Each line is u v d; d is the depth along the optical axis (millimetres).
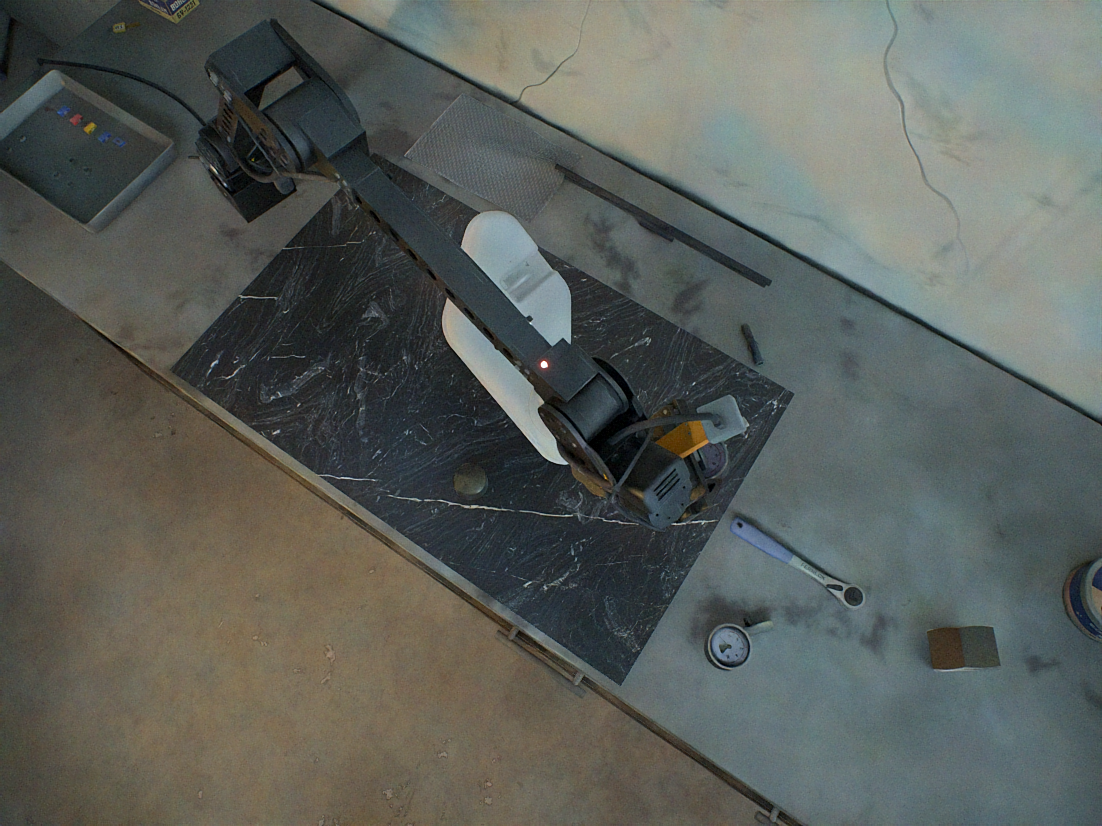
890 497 1032
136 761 1663
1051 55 737
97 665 1739
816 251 1171
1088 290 933
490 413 1072
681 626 966
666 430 804
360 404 1075
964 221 962
